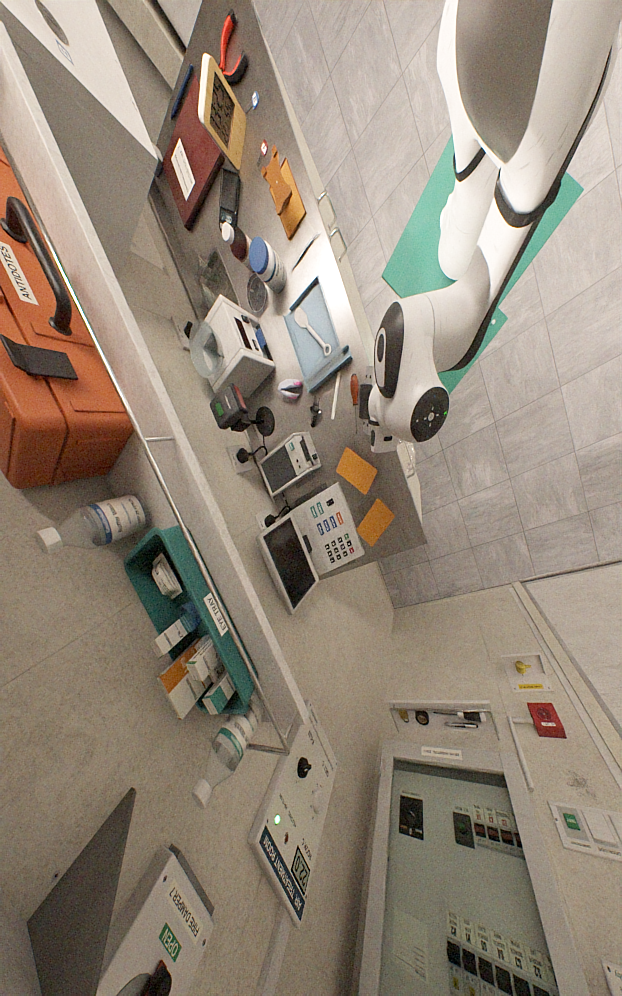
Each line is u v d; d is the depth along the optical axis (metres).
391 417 0.385
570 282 1.043
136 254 0.670
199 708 0.463
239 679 0.384
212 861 0.449
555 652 1.030
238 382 0.744
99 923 0.235
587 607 1.125
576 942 0.535
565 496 1.254
